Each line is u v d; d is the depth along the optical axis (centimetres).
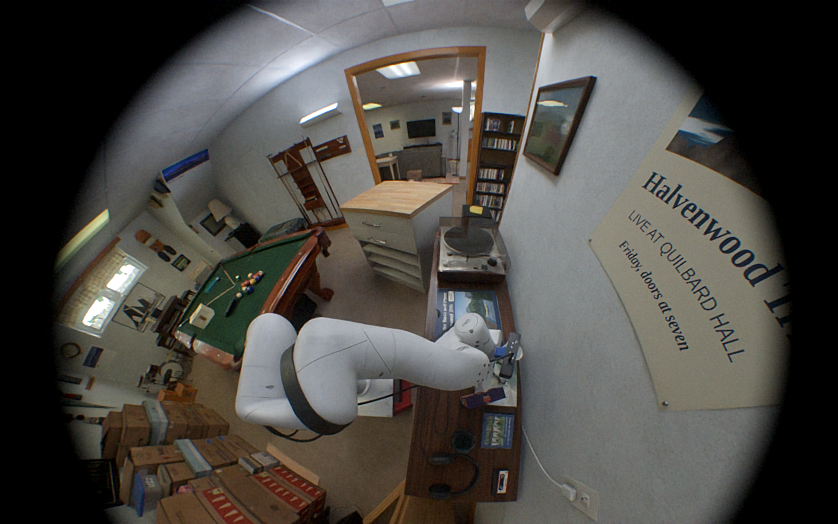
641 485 8.8
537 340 52.7
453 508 79.7
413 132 385.6
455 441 46.8
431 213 100.8
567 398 33.1
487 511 57.1
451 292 77.5
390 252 140.1
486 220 94.3
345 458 102.5
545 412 41.2
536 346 53.0
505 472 40.9
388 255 138.3
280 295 84.3
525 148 43.3
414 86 163.6
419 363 22.7
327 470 97.4
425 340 24.2
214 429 95.0
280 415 11.9
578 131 18.9
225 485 45.4
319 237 113.9
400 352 21.4
